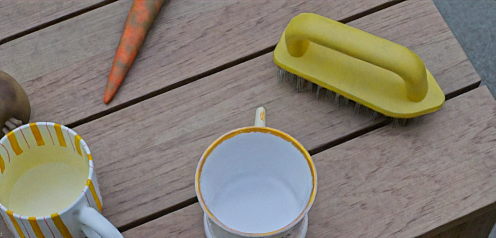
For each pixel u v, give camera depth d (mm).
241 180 992
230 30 1093
